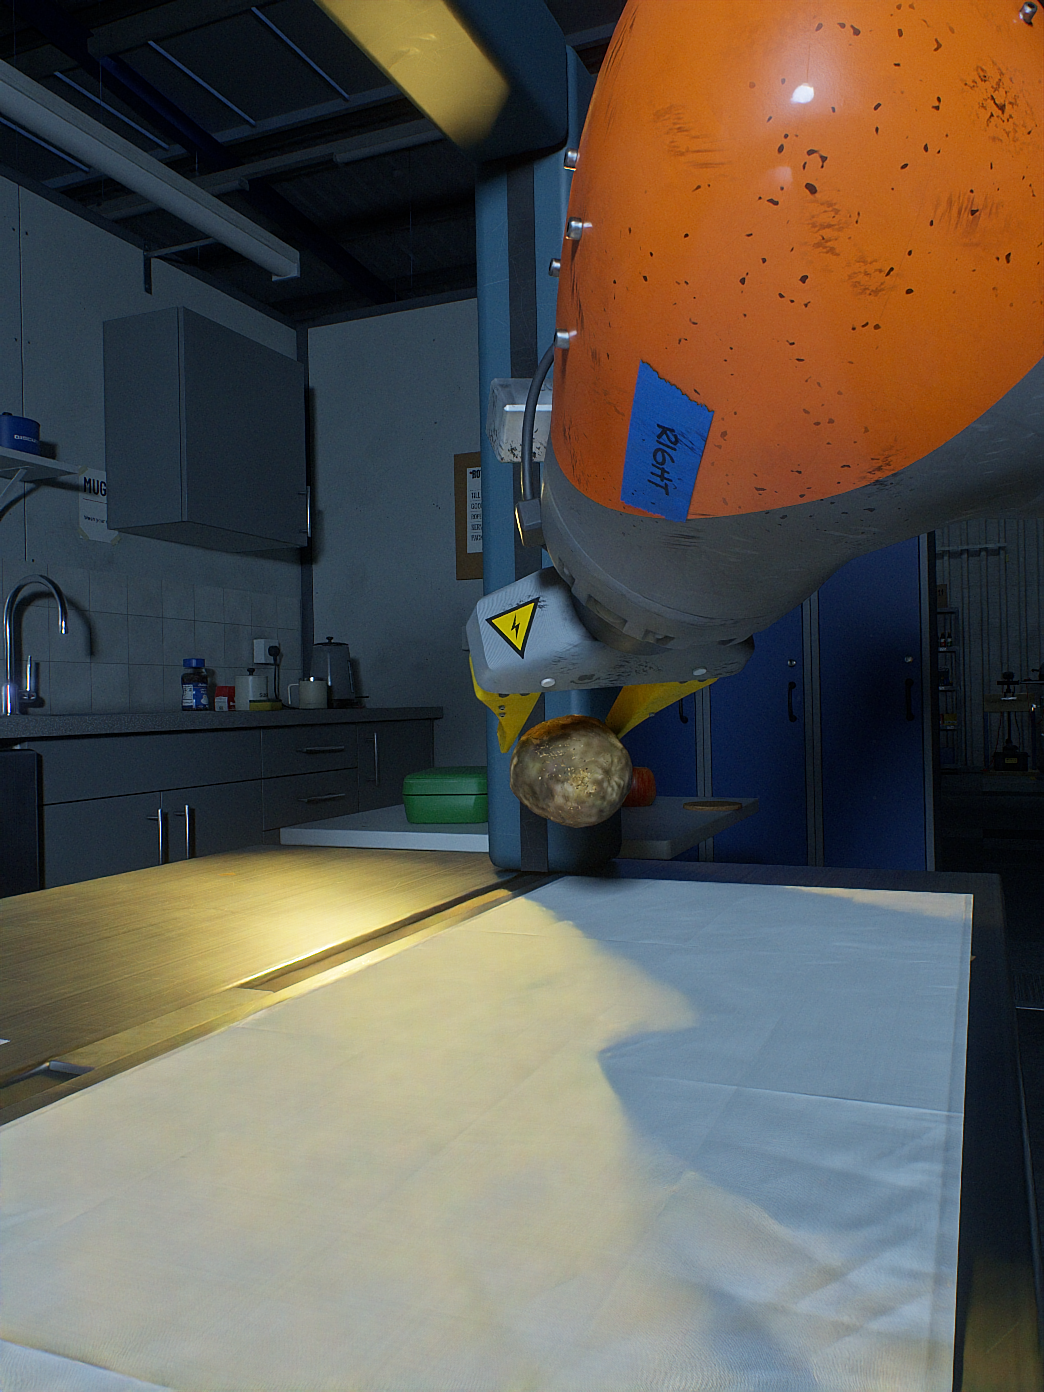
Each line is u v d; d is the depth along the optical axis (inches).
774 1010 16.06
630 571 12.56
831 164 7.71
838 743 112.69
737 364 8.92
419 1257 9.11
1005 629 483.12
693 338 8.91
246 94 380.01
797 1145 11.22
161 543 134.36
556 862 29.35
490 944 20.84
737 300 8.49
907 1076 13.18
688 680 17.71
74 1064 14.48
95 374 124.86
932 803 109.11
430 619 153.24
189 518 121.67
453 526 151.76
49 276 118.94
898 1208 9.80
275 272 131.38
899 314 8.36
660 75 8.30
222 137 403.63
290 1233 9.57
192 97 381.18
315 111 387.52
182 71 362.19
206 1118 12.30
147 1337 8.03
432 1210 9.95
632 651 15.85
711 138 7.91
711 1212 9.80
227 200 454.34
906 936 20.78
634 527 11.74
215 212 118.21
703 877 28.36
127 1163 11.12
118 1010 16.95
